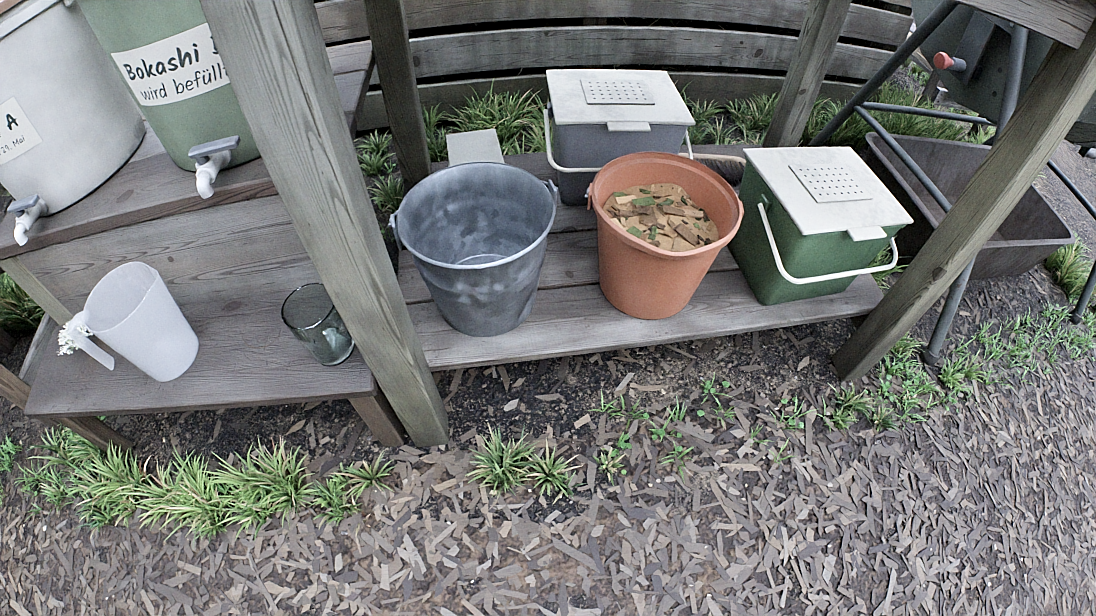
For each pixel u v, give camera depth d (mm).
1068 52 322
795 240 651
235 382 606
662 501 772
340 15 1056
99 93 493
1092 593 555
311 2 285
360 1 1038
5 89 358
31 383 721
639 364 931
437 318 782
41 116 420
